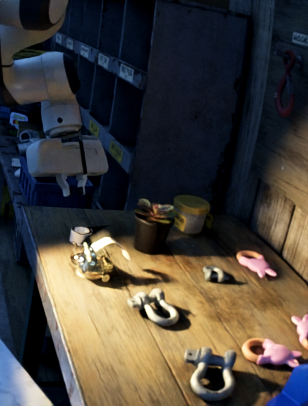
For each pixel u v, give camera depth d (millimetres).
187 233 1251
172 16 1322
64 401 1406
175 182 1467
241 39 1354
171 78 1373
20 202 1899
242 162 1414
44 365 1760
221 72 1379
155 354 781
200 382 683
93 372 734
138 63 1616
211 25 1336
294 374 625
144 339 821
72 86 1119
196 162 1454
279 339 805
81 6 2303
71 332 833
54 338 873
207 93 1394
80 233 1138
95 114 1924
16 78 1112
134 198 1470
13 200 1937
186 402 662
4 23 772
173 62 1360
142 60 1614
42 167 1133
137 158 1434
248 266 1076
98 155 1224
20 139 2595
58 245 1138
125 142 1692
